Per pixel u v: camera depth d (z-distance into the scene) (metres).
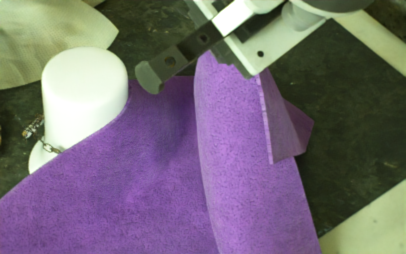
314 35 0.721
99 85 0.571
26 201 0.580
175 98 0.651
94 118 0.569
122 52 0.706
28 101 0.675
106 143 0.582
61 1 0.696
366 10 0.871
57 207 0.590
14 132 0.657
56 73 0.576
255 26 0.401
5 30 0.714
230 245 0.527
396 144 0.657
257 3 0.383
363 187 0.633
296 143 0.535
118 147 0.589
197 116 0.528
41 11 0.718
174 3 0.740
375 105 0.678
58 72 0.577
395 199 0.629
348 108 0.676
